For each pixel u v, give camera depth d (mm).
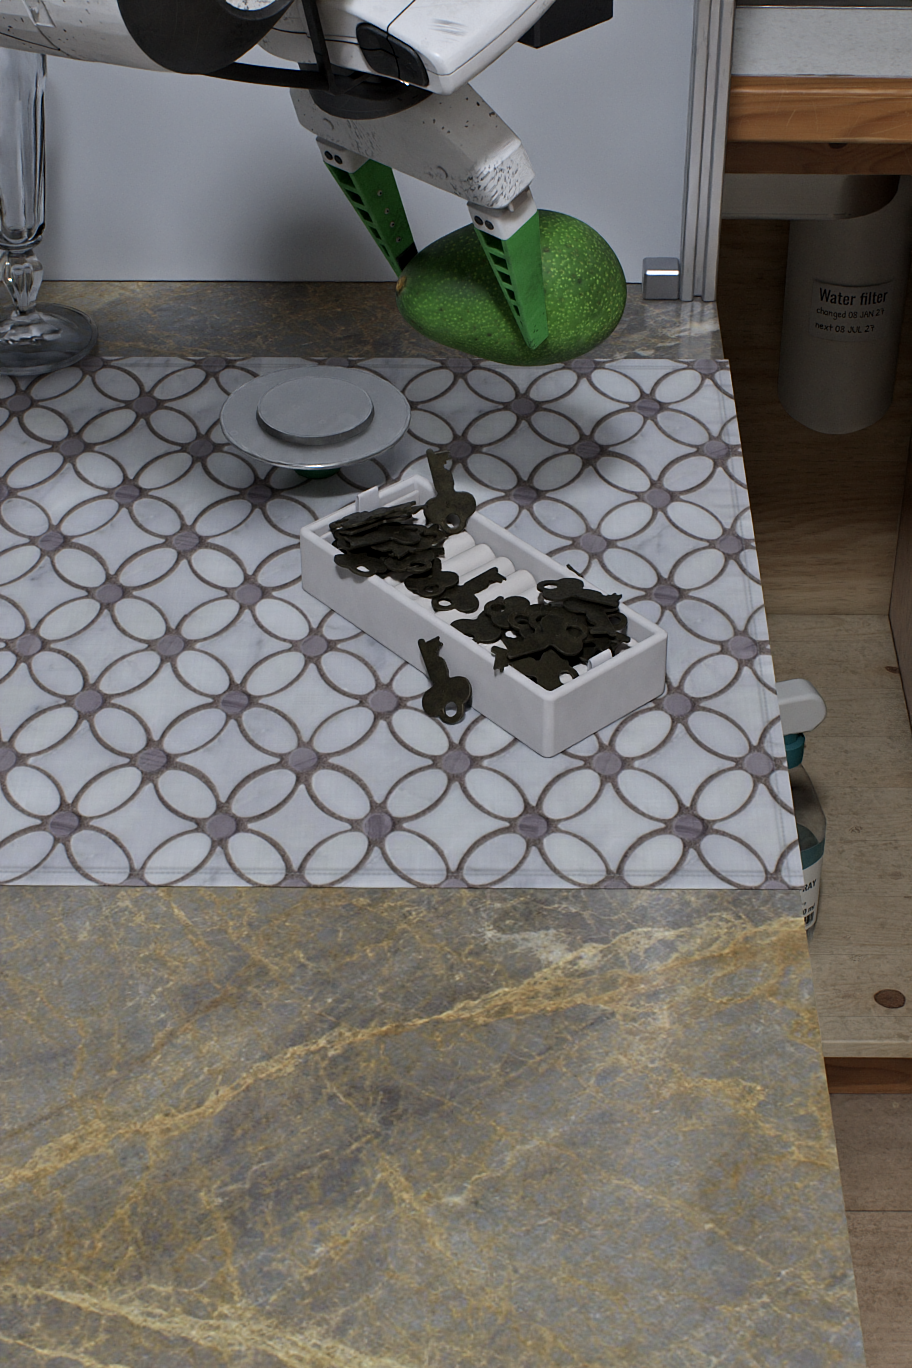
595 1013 1015
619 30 1375
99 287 1461
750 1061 995
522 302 1099
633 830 1099
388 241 1147
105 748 1140
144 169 1424
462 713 1150
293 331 1423
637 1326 896
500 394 1371
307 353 1405
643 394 1372
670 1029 1008
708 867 1081
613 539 1267
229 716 1158
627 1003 1019
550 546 1262
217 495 1296
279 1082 986
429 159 1049
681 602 1227
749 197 1663
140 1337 892
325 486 1302
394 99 1024
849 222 2057
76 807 1109
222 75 959
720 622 1214
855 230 2060
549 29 1060
